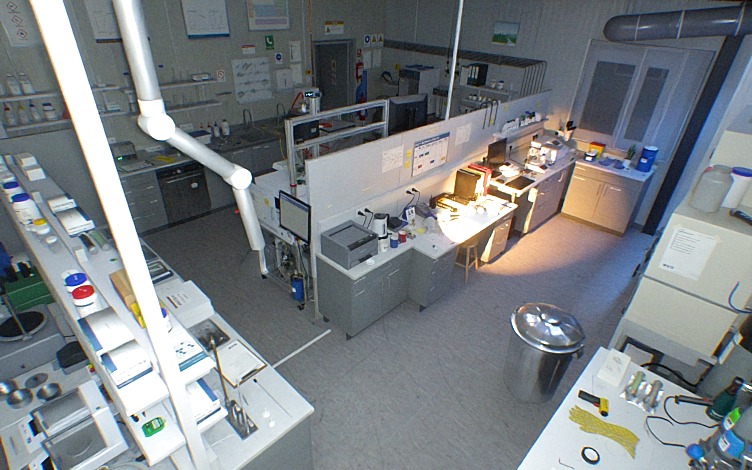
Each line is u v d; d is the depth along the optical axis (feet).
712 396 7.598
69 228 7.420
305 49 22.020
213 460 5.837
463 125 15.346
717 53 15.426
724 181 7.670
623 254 17.556
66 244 7.143
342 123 13.387
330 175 11.363
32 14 13.913
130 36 4.619
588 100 18.793
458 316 13.842
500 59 21.097
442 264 13.246
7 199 8.706
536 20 19.352
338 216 12.004
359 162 12.010
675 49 15.976
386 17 25.148
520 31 20.027
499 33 20.744
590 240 18.473
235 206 20.116
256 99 20.779
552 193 18.612
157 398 4.745
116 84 16.441
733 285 7.685
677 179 17.459
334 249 11.478
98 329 5.262
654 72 16.701
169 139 5.361
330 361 11.989
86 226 7.609
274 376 7.831
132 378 4.848
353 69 24.937
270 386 7.633
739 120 8.858
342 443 9.845
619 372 7.721
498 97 22.012
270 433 6.833
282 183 12.214
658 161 17.960
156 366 5.001
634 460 6.477
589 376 7.882
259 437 6.766
